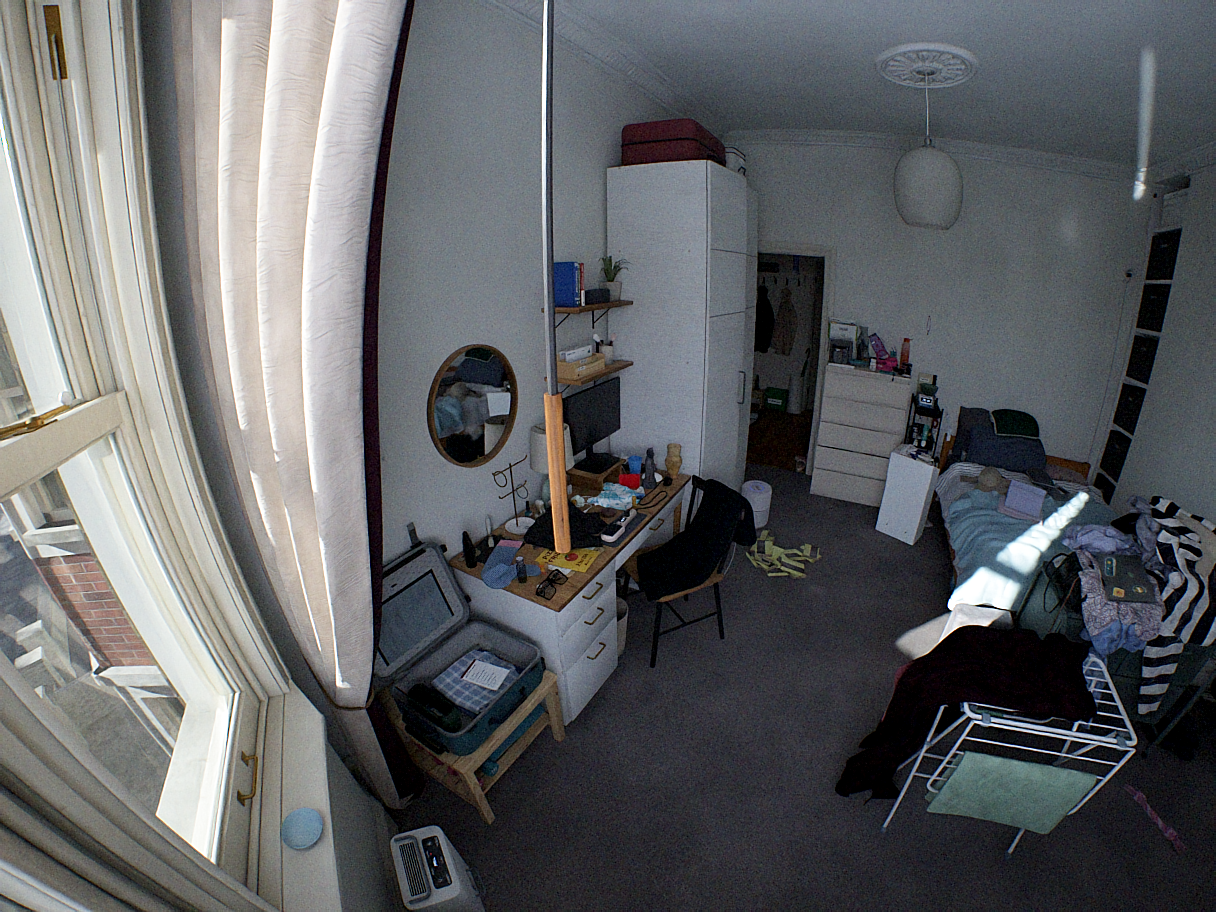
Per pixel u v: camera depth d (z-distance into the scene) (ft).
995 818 3.163
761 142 11.183
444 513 5.840
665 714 6.421
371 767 3.845
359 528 2.140
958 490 9.227
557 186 6.448
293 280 1.593
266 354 1.649
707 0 4.591
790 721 6.113
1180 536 3.682
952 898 3.211
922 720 3.742
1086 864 3.041
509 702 4.741
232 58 1.228
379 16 0.974
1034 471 9.033
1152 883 2.596
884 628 7.755
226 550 2.591
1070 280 8.443
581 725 6.233
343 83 1.035
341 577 2.147
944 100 6.435
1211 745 3.705
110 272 1.590
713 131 10.923
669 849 4.381
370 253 1.662
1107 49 3.341
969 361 10.678
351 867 2.645
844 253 11.432
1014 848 3.508
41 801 0.630
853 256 11.341
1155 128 4.607
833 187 10.860
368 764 3.827
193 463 2.291
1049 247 8.467
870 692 6.411
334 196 1.240
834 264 11.623
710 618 8.439
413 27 3.527
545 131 1.146
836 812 4.592
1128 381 8.269
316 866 1.782
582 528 6.471
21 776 0.596
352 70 1.026
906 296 11.006
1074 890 2.847
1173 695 3.724
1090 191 7.364
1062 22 3.209
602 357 7.624
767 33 5.370
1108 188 7.084
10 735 0.605
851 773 4.371
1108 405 8.803
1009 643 3.812
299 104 1.234
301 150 1.347
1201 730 3.963
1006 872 3.284
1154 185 6.384
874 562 9.745
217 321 2.011
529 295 6.509
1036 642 3.666
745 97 8.378
